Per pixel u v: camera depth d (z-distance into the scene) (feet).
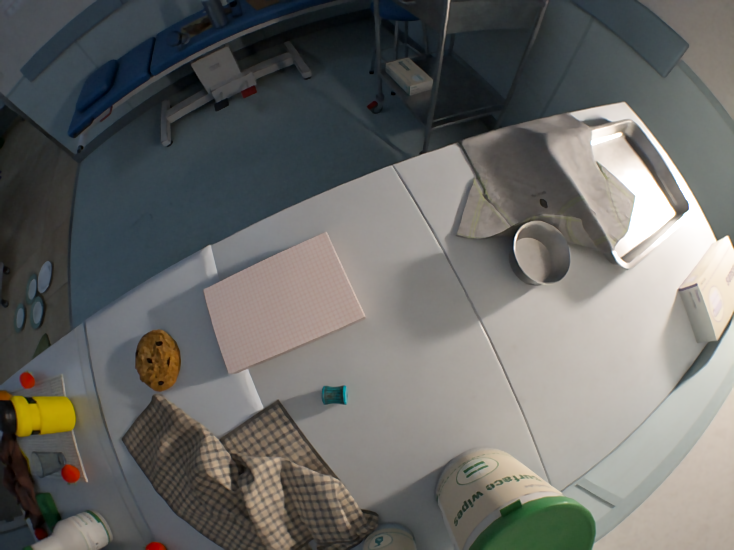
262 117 5.201
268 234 1.211
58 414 0.891
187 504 0.883
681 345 0.933
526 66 3.111
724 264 0.869
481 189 1.208
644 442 0.754
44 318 4.423
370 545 0.742
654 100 1.668
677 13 0.832
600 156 1.232
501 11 2.056
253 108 5.308
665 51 1.194
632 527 0.430
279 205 4.598
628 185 1.178
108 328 1.143
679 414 0.713
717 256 0.886
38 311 4.462
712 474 0.336
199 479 0.855
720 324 0.793
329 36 5.940
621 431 0.875
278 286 1.078
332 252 1.101
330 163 4.752
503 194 1.188
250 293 1.077
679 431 0.633
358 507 0.878
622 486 0.632
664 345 0.949
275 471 0.918
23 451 0.931
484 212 1.170
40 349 4.191
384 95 5.145
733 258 0.868
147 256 4.557
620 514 0.510
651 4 1.006
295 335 1.027
